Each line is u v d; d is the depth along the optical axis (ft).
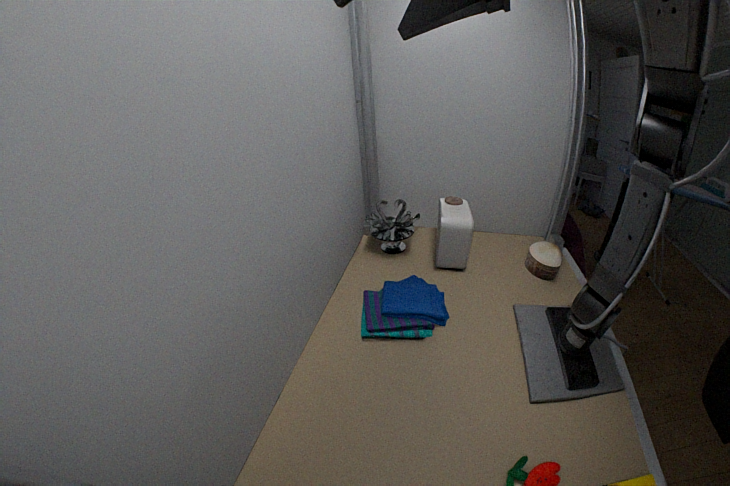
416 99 1.854
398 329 1.382
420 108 1.888
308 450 0.828
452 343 1.296
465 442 0.796
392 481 0.688
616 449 0.450
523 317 1.325
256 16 0.644
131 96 0.336
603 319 0.737
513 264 1.839
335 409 1.017
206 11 0.435
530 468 0.588
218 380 0.690
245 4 0.567
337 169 1.660
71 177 0.240
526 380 0.992
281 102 0.946
